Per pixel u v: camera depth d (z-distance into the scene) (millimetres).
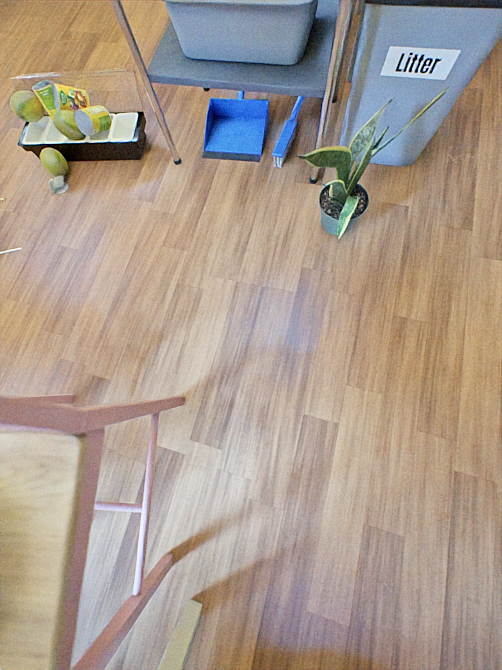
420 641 631
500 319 805
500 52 1074
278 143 988
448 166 960
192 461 783
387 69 714
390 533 692
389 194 953
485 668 609
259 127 1088
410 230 909
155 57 813
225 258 949
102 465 805
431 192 939
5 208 1109
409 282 862
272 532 718
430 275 861
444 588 653
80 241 1029
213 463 777
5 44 1408
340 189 724
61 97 971
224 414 810
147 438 813
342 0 548
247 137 1080
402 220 921
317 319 859
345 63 1139
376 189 963
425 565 668
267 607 676
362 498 718
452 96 736
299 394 804
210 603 690
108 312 937
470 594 645
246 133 1086
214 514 742
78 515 375
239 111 1092
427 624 638
